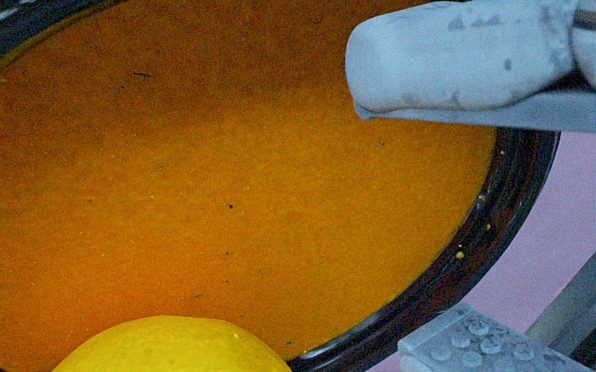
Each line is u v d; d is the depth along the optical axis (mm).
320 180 141
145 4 92
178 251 139
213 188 128
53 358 149
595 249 404
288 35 107
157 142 113
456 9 56
